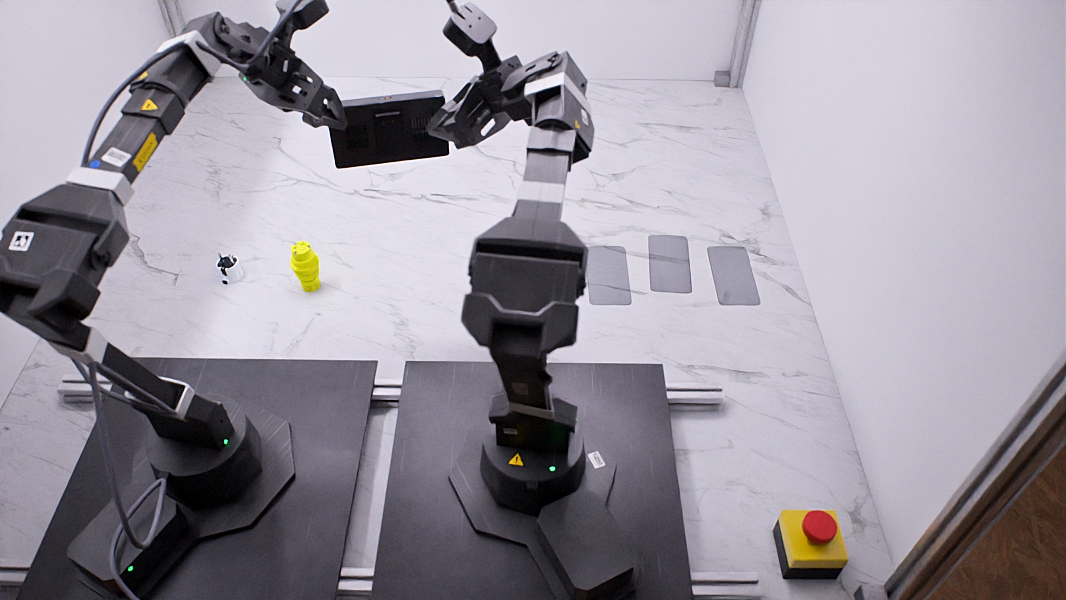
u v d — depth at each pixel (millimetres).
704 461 1100
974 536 801
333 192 1501
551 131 793
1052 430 671
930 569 857
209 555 963
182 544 963
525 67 886
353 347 1239
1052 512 2039
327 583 940
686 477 1082
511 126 1651
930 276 910
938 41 894
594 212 1463
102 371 752
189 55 831
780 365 1217
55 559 957
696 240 1412
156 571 939
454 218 1450
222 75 1782
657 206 1476
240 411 1010
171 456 963
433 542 977
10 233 696
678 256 1382
